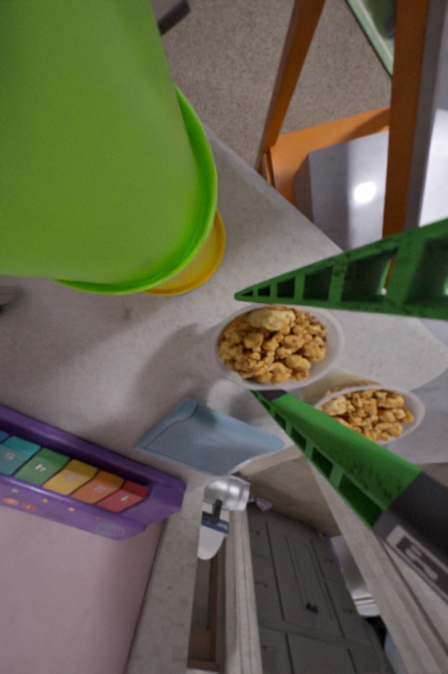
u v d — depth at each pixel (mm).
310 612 1132
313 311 152
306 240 131
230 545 1135
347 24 519
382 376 177
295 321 97
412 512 50
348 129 459
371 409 111
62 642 206
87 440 237
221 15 521
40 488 217
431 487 56
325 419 85
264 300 76
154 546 315
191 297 152
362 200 441
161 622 249
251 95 585
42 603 218
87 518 234
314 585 1284
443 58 133
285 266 138
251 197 121
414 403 269
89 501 227
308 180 437
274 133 438
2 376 197
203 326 162
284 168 496
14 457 193
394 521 51
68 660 200
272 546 1330
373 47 533
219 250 131
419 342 160
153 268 71
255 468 1424
